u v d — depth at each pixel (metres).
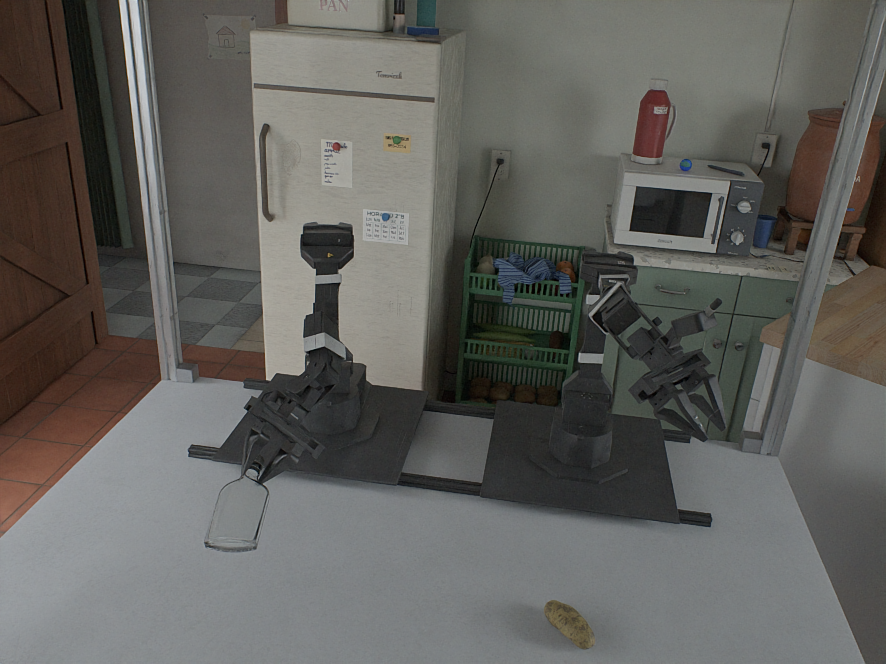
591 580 1.355
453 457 1.672
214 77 4.229
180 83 4.269
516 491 1.531
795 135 2.831
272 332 2.734
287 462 1.297
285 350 2.756
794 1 2.650
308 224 1.538
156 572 1.314
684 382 1.146
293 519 1.458
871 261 2.803
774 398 1.691
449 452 1.689
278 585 1.302
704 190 2.562
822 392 1.882
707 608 1.309
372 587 1.310
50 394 3.252
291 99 2.389
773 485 1.644
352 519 1.467
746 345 2.694
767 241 2.760
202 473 1.571
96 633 1.190
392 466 1.584
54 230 3.225
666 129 2.670
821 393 1.884
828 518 1.954
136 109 1.632
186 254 4.691
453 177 2.906
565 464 1.608
